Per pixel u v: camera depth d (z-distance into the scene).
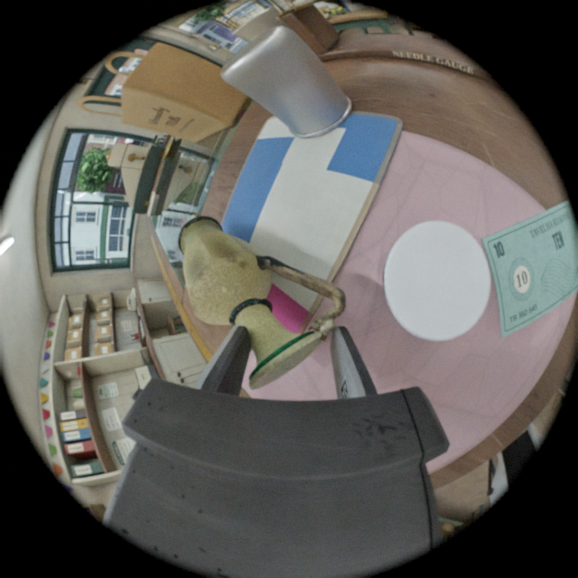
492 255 0.055
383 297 0.109
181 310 0.345
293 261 0.150
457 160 0.059
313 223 0.135
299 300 0.149
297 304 0.150
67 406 0.375
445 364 0.080
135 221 1.360
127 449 0.534
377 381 0.113
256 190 0.172
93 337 1.058
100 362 0.829
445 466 0.058
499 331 0.054
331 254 0.128
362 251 0.117
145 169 0.619
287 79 0.057
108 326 1.146
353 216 0.114
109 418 0.628
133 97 0.072
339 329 0.098
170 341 1.280
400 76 0.053
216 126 0.217
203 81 0.115
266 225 0.166
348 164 0.110
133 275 1.668
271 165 0.157
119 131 0.654
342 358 0.078
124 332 1.396
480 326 0.065
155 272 1.912
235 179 0.201
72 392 0.502
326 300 0.137
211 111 0.167
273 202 0.159
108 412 0.661
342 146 0.109
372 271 0.113
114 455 0.415
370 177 0.102
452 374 0.076
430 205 0.082
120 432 0.607
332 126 0.106
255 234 0.176
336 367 0.089
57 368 0.433
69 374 0.546
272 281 0.166
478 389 0.060
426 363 0.090
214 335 0.254
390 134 0.083
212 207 0.239
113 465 0.331
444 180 0.070
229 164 0.211
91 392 0.645
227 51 0.546
